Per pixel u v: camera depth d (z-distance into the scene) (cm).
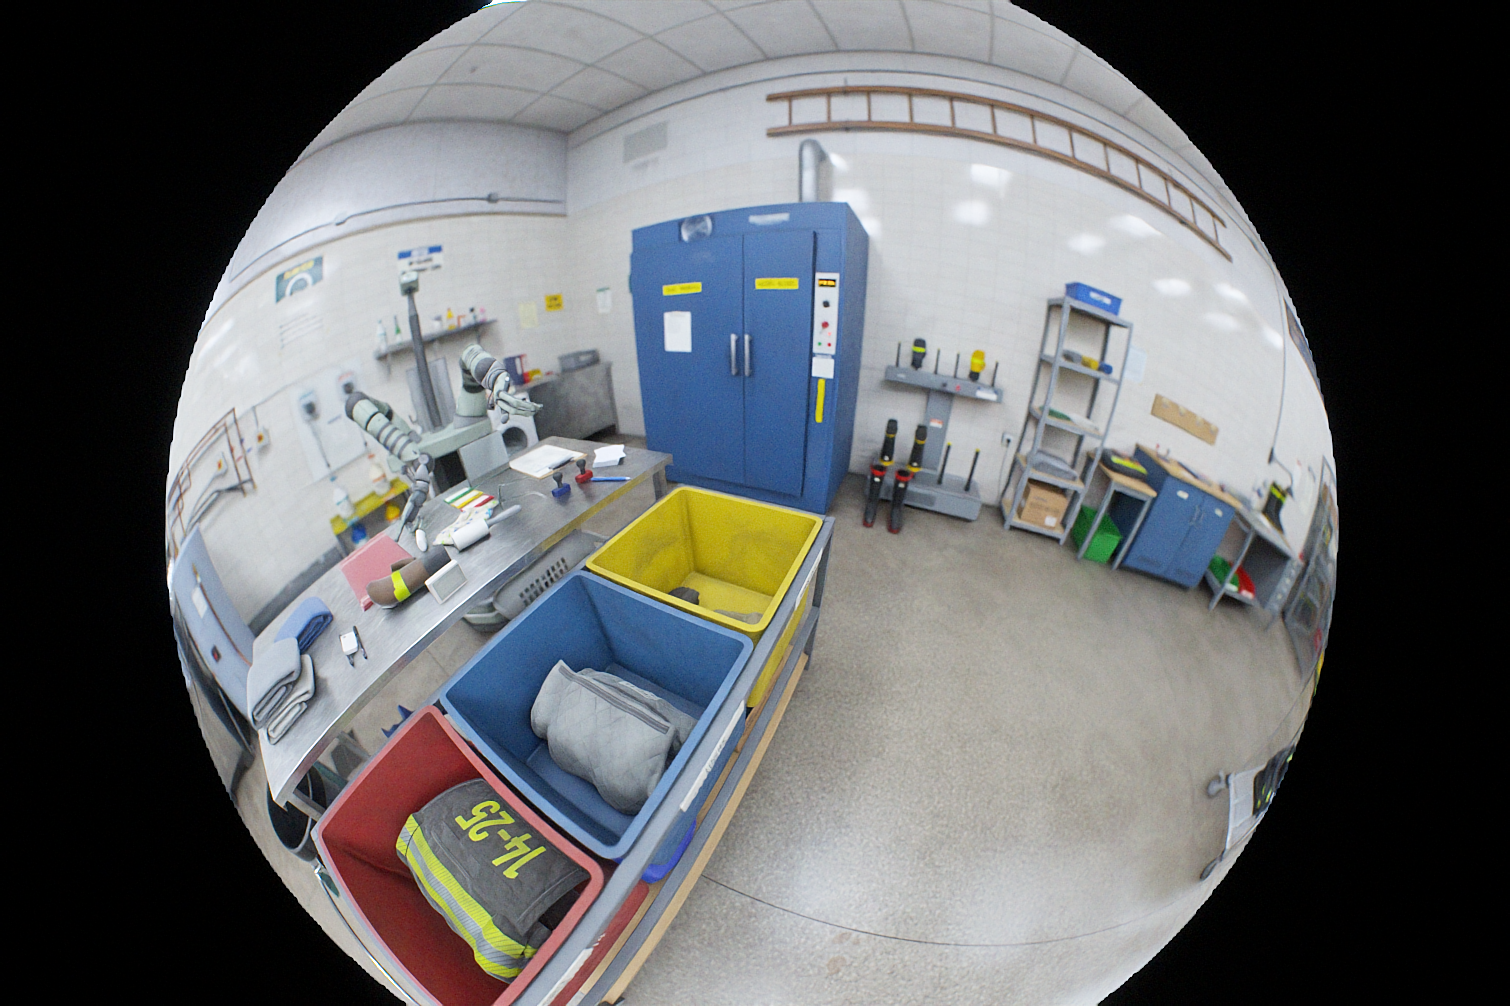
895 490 243.3
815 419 221.8
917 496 260.3
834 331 186.7
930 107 123.7
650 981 48.1
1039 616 169.4
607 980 31.7
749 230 170.6
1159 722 93.2
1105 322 157.6
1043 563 209.2
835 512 264.2
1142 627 147.4
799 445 232.2
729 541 127.4
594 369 346.5
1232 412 109.2
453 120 102.5
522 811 38.6
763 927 67.3
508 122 151.2
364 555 72.3
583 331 361.2
